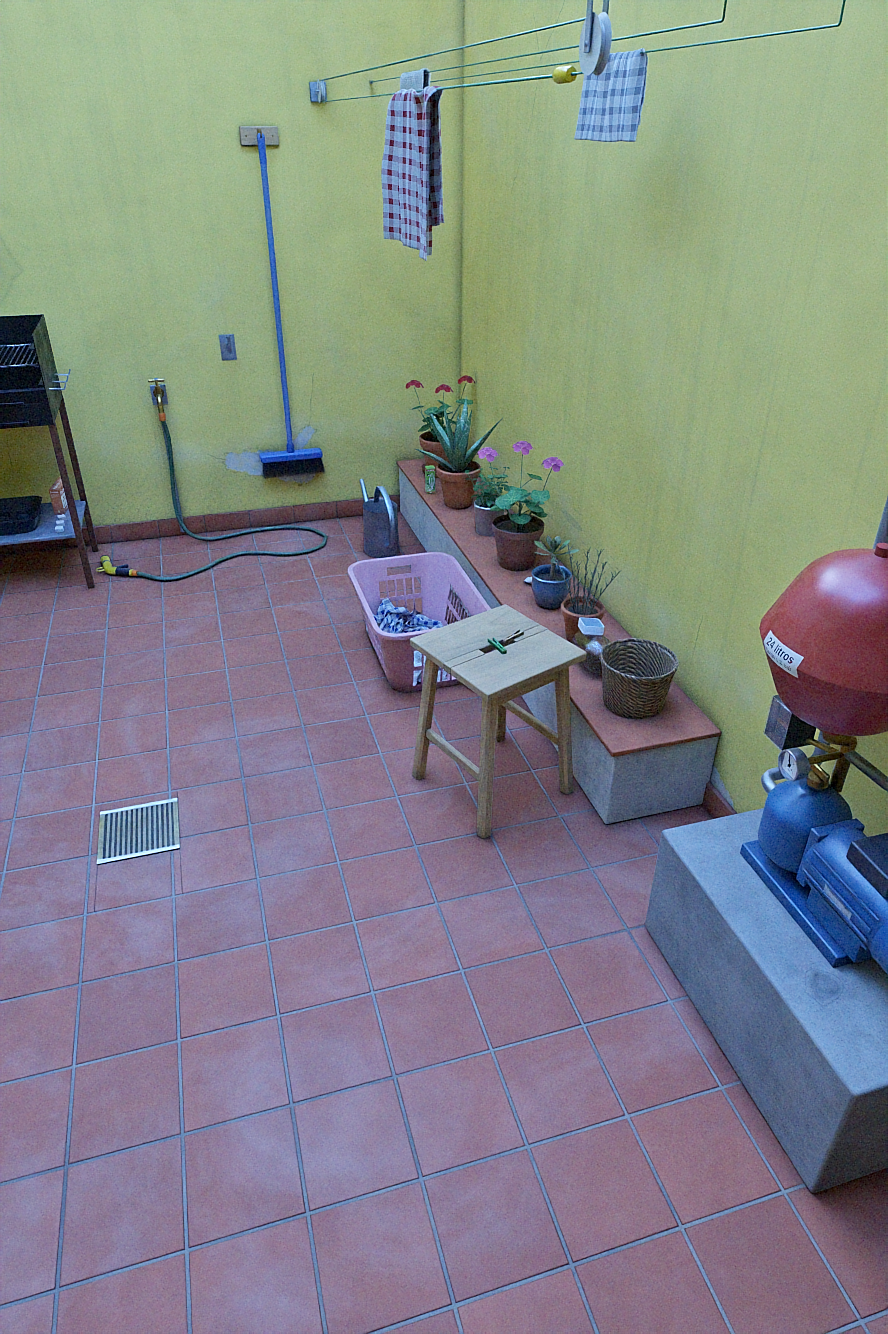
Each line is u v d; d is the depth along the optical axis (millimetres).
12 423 3023
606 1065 1699
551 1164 1538
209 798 2367
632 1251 1419
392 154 2256
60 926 1989
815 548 1768
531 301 2979
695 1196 1492
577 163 2507
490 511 3195
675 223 2075
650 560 2443
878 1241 1433
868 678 1321
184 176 3193
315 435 3827
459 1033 1758
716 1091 1654
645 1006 1814
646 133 2137
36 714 2699
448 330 3758
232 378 3605
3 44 2860
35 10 2840
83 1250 1418
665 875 1847
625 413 2455
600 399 2590
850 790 1776
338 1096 1644
